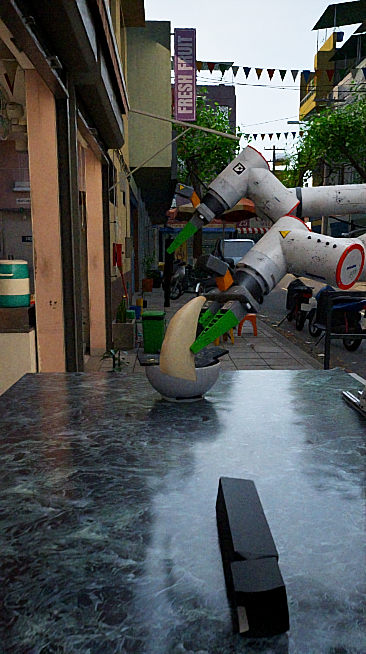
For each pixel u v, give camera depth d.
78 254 4.142
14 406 1.560
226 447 1.232
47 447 1.235
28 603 0.690
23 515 0.919
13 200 8.970
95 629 0.642
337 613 0.669
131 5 10.190
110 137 5.807
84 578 0.742
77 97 4.249
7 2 2.220
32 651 0.607
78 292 4.187
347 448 1.223
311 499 0.974
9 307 3.773
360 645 0.615
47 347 3.902
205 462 1.145
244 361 6.441
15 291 3.754
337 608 0.678
